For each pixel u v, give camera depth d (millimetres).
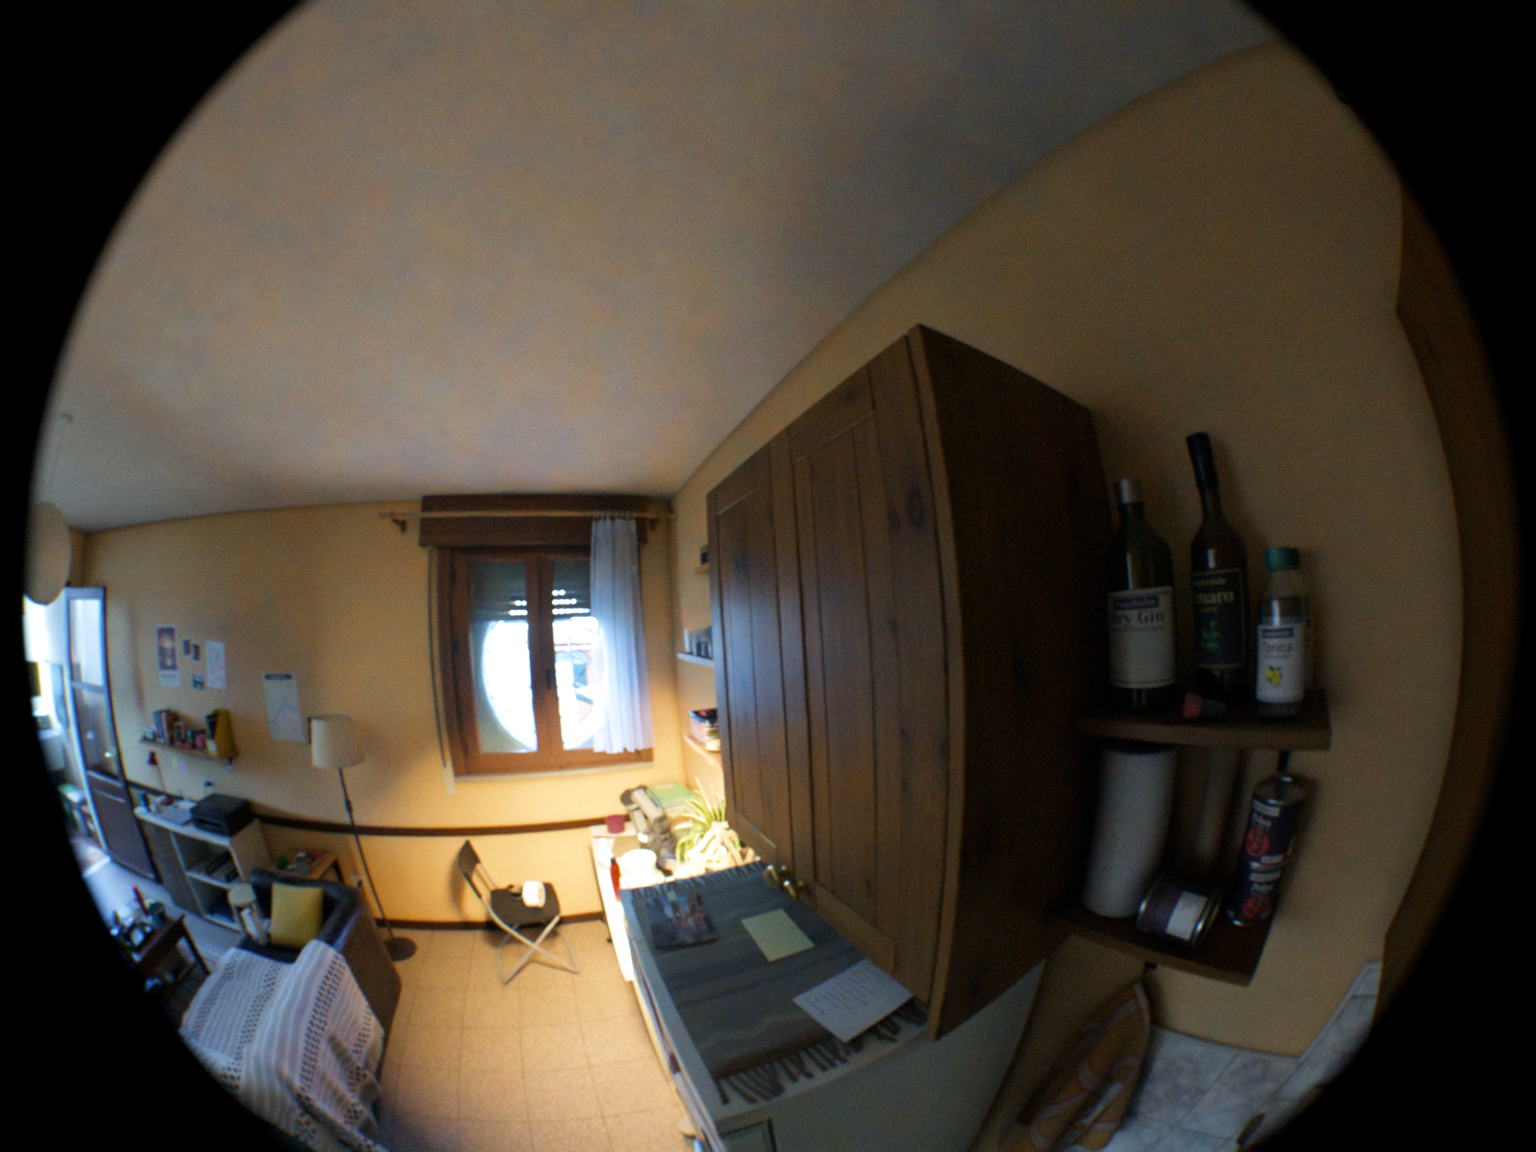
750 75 374
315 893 1044
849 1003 408
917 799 385
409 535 2069
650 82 366
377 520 1976
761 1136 238
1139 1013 304
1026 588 395
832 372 1126
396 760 1895
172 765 888
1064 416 480
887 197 639
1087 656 447
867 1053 320
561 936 2041
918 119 447
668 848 1712
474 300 779
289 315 528
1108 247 432
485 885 2008
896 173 576
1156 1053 248
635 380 1306
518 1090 812
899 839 407
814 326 1094
